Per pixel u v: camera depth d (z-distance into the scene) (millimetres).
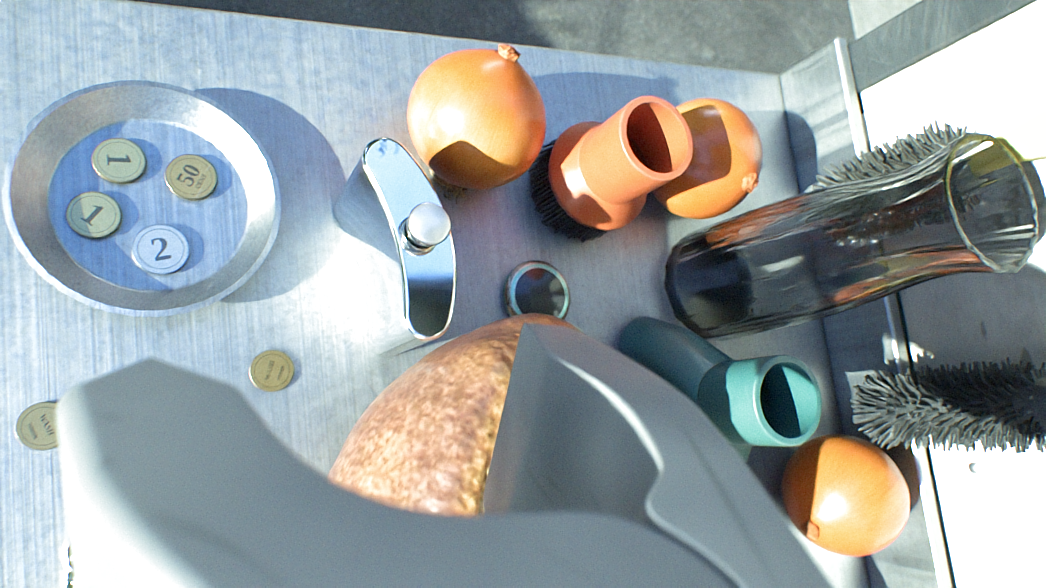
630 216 428
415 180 323
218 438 101
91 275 330
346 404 374
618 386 137
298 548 83
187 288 346
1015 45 412
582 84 478
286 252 374
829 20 1975
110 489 89
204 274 352
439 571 85
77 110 331
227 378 351
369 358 384
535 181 446
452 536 90
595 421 139
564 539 94
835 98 514
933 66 458
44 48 341
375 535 88
